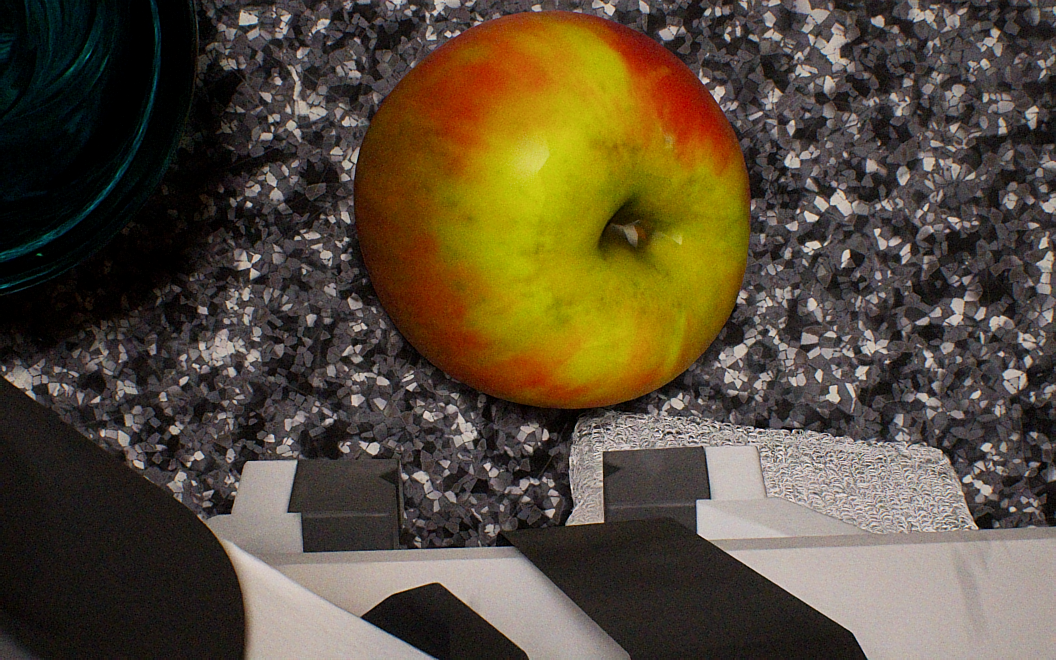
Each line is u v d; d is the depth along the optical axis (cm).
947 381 63.1
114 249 62.5
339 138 61.8
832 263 62.4
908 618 22.3
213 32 61.2
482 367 56.8
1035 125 61.5
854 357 63.0
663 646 18.5
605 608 20.1
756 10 60.9
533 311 55.7
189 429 63.6
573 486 61.7
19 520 12.6
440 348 57.0
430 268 56.0
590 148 55.2
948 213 62.1
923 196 62.0
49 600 12.1
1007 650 21.7
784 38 61.1
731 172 57.3
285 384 63.3
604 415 63.1
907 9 60.8
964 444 63.5
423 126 56.0
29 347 63.1
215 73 61.4
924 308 62.7
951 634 22.0
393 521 27.7
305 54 61.3
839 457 62.4
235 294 62.7
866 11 60.9
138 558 12.6
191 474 63.9
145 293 62.8
